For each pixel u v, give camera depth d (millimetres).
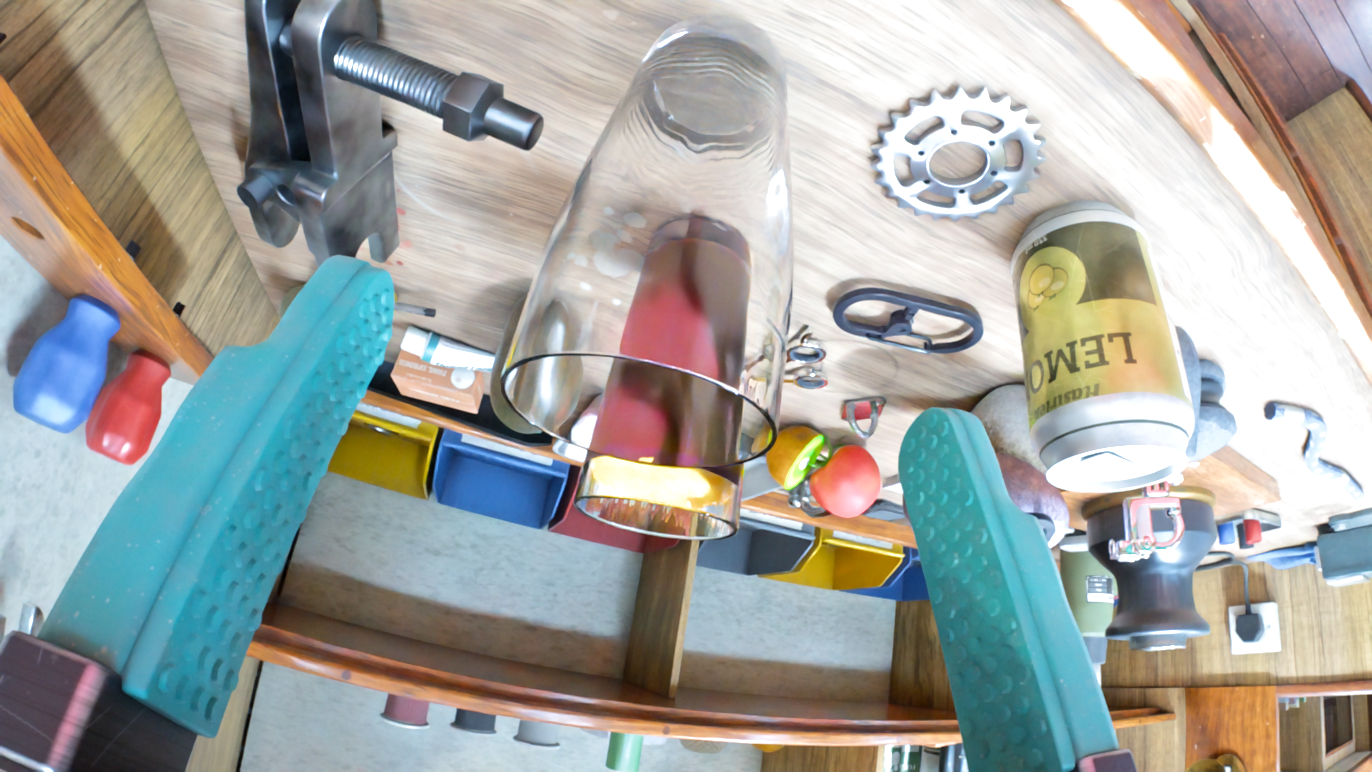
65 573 203
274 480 62
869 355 371
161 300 191
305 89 172
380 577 677
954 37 169
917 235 263
